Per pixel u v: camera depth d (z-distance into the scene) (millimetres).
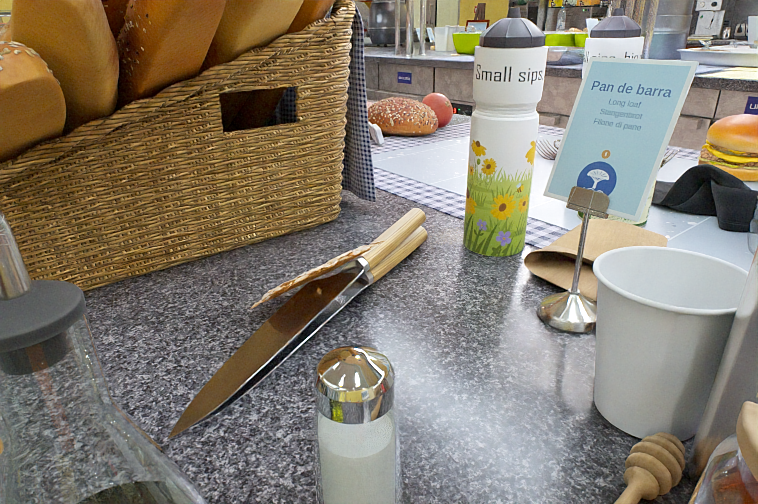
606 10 5554
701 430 238
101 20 298
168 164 444
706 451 232
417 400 309
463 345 361
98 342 372
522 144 448
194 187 467
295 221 556
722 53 2050
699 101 1784
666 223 564
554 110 2244
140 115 401
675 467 237
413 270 472
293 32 495
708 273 284
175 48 356
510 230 483
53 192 395
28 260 406
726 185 539
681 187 582
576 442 276
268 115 624
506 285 442
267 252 515
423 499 245
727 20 4732
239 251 518
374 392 196
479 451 272
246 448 276
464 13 7411
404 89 2989
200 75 421
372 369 201
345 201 658
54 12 274
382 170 790
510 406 303
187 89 416
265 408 305
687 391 254
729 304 273
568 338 367
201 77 420
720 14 4663
